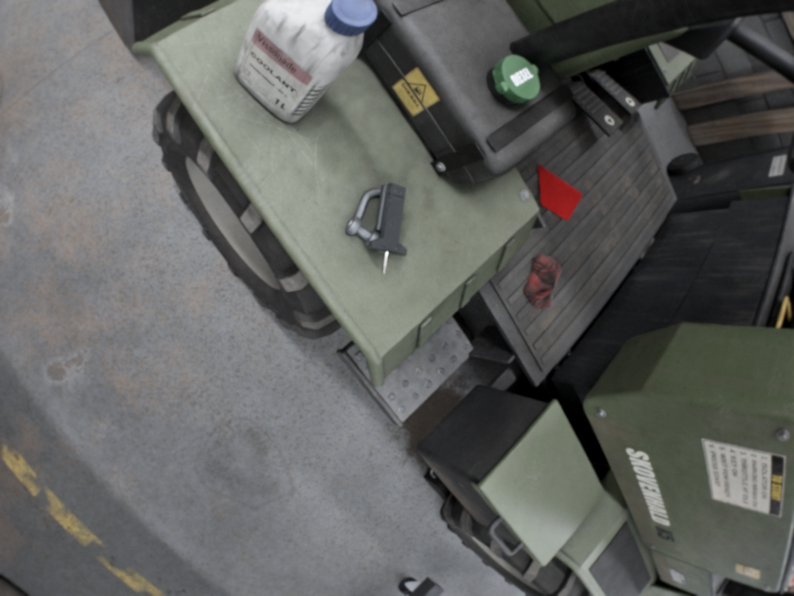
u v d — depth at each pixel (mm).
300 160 560
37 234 923
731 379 489
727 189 1506
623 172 1107
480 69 531
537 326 972
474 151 552
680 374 567
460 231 665
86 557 969
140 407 1069
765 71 1499
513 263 937
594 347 1008
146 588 1048
